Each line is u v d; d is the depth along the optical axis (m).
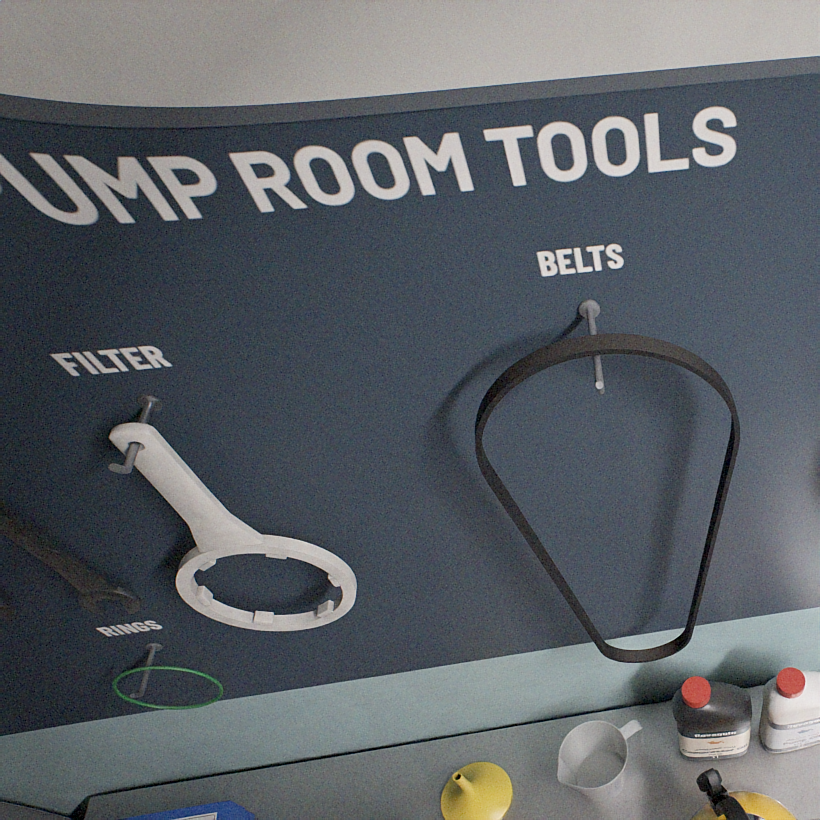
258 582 0.801
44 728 0.985
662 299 0.583
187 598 0.713
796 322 0.625
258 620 0.761
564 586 0.788
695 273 0.569
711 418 0.703
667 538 0.858
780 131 0.490
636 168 0.495
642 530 0.837
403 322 0.563
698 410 0.691
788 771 1.225
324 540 0.761
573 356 0.540
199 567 0.680
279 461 0.660
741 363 0.652
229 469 0.658
